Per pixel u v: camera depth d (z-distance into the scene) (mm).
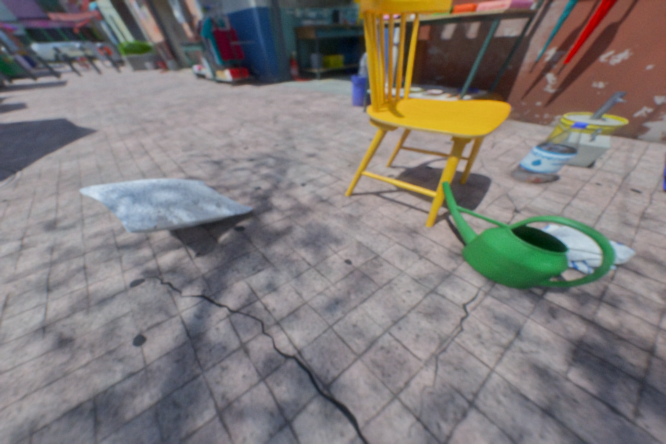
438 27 1771
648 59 1202
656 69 1203
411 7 685
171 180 889
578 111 1500
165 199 756
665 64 1176
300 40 3831
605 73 1330
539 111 1639
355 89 2249
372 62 633
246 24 3460
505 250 584
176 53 7074
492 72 1698
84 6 7899
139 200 723
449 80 1936
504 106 753
